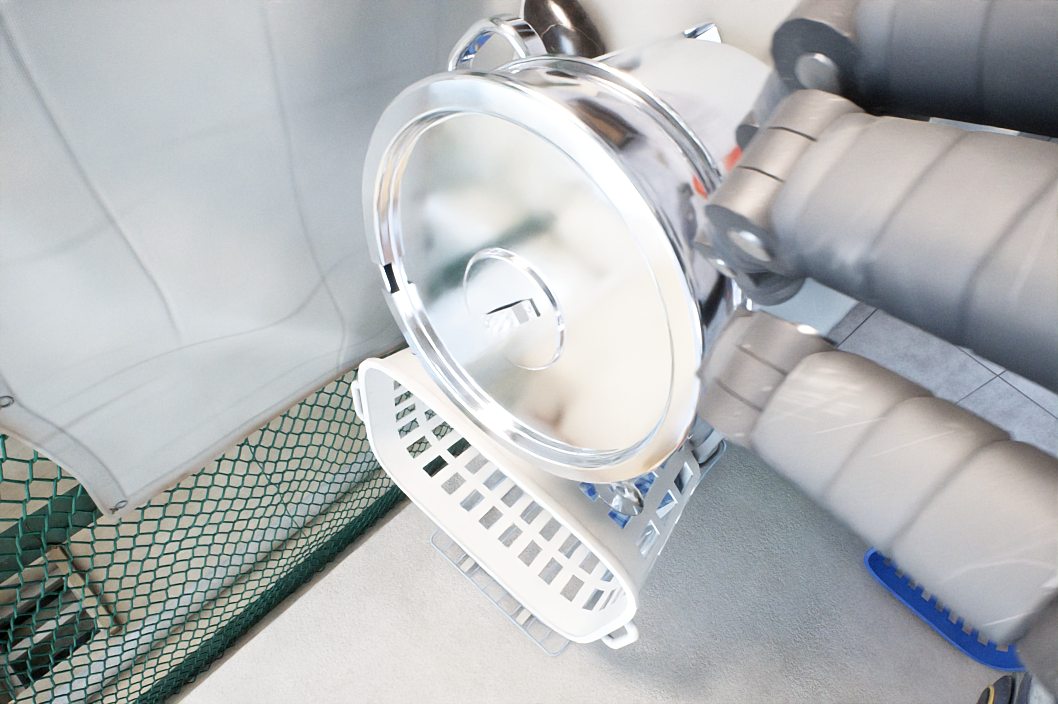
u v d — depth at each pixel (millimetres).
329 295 730
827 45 54
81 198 412
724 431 58
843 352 51
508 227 286
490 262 308
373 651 1273
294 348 769
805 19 54
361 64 529
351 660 1254
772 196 55
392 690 1237
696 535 1601
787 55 61
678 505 758
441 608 1356
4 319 433
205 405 723
